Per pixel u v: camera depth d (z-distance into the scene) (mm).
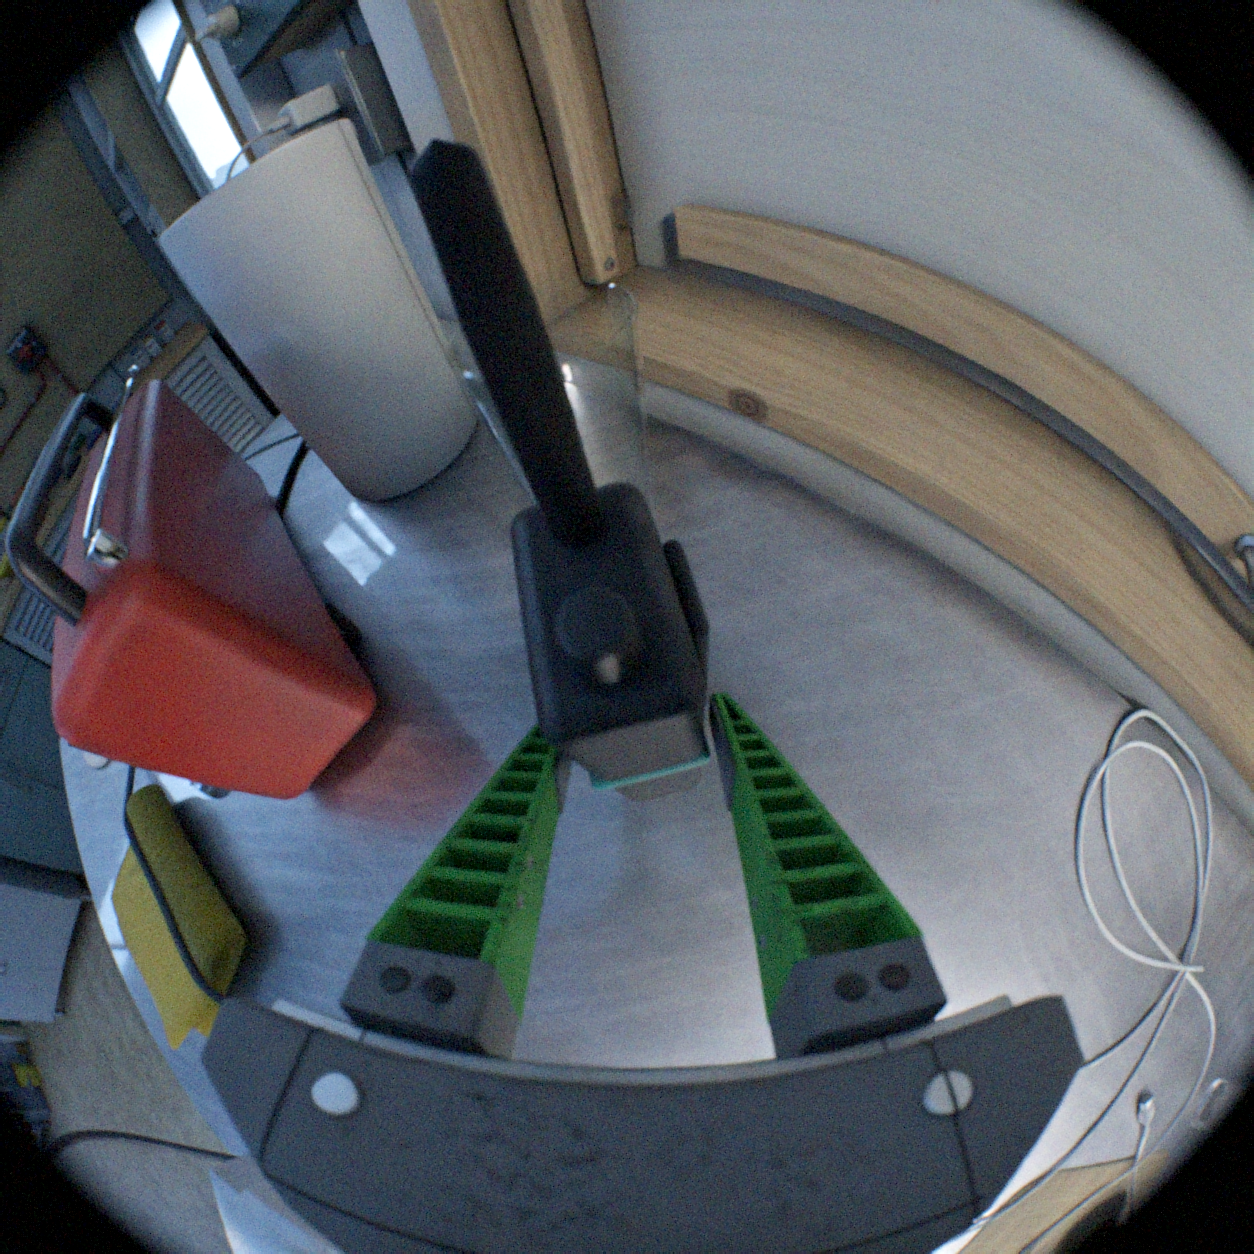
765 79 128
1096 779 151
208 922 164
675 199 235
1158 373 110
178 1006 144
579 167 193
